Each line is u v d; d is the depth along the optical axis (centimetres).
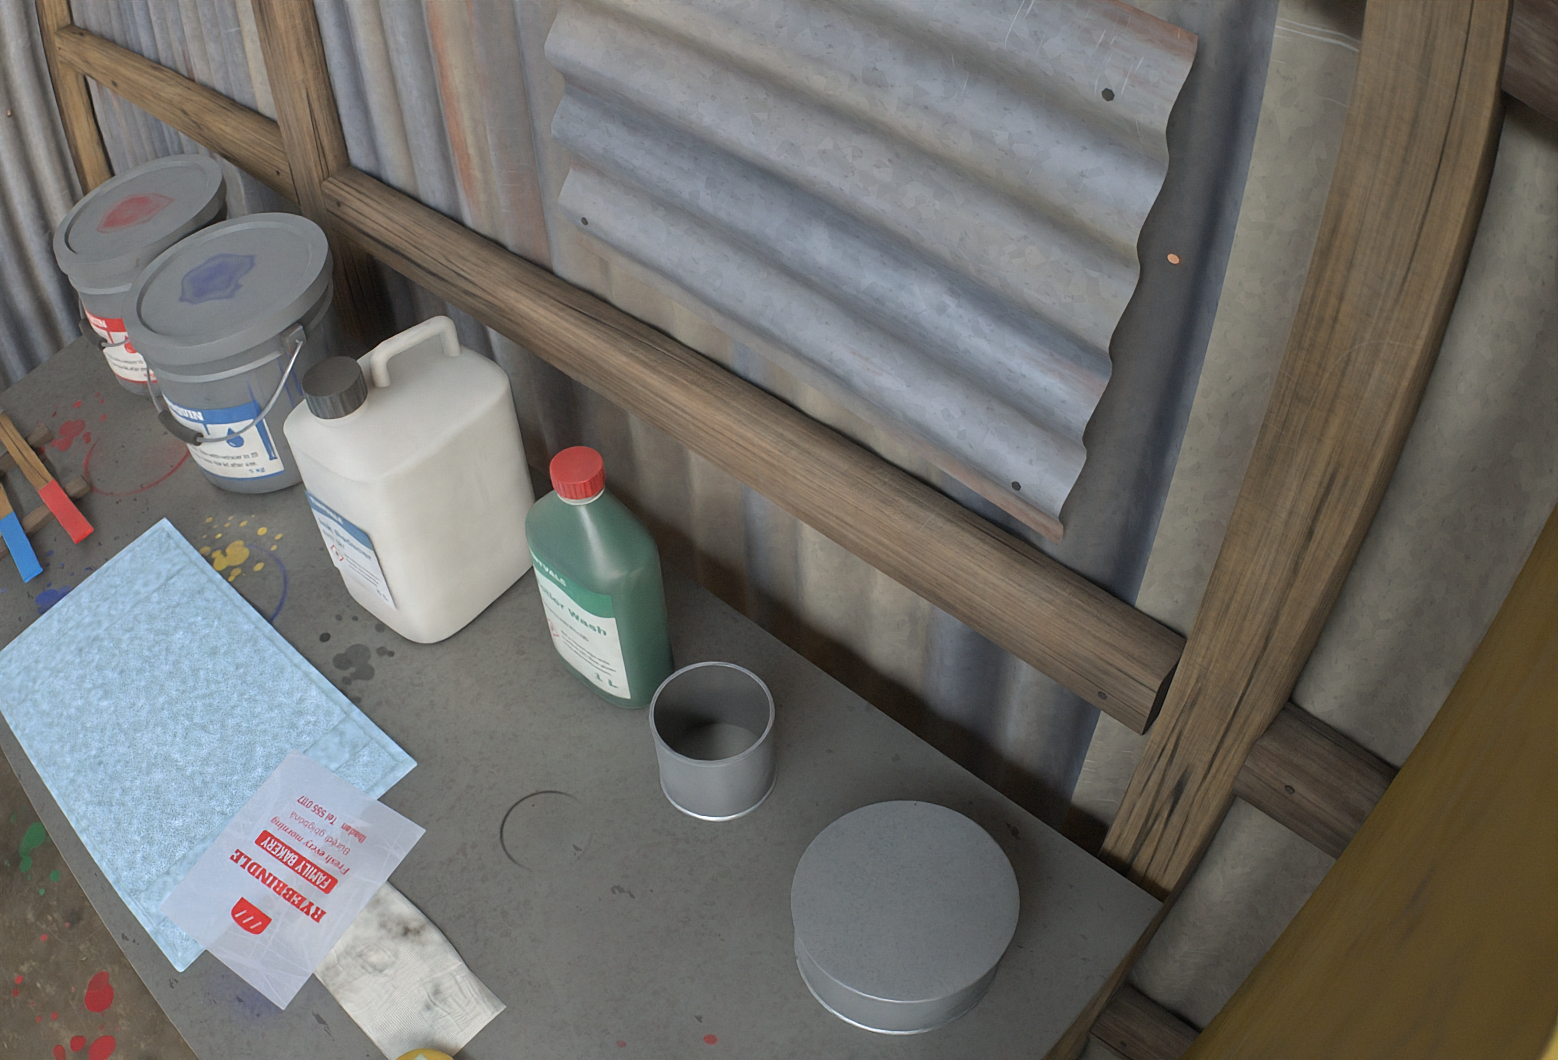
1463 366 55.3
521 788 96.5
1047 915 87.8
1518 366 53.6
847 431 98.8
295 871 90.4
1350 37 50.3
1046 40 60.1
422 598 101.7
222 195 123.9
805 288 88.7
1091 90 59.7
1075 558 87.1
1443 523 62.7
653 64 84.1
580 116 93.6
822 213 82.7
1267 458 62.2
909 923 80.2
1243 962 101.0
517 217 113.0
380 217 121.6
